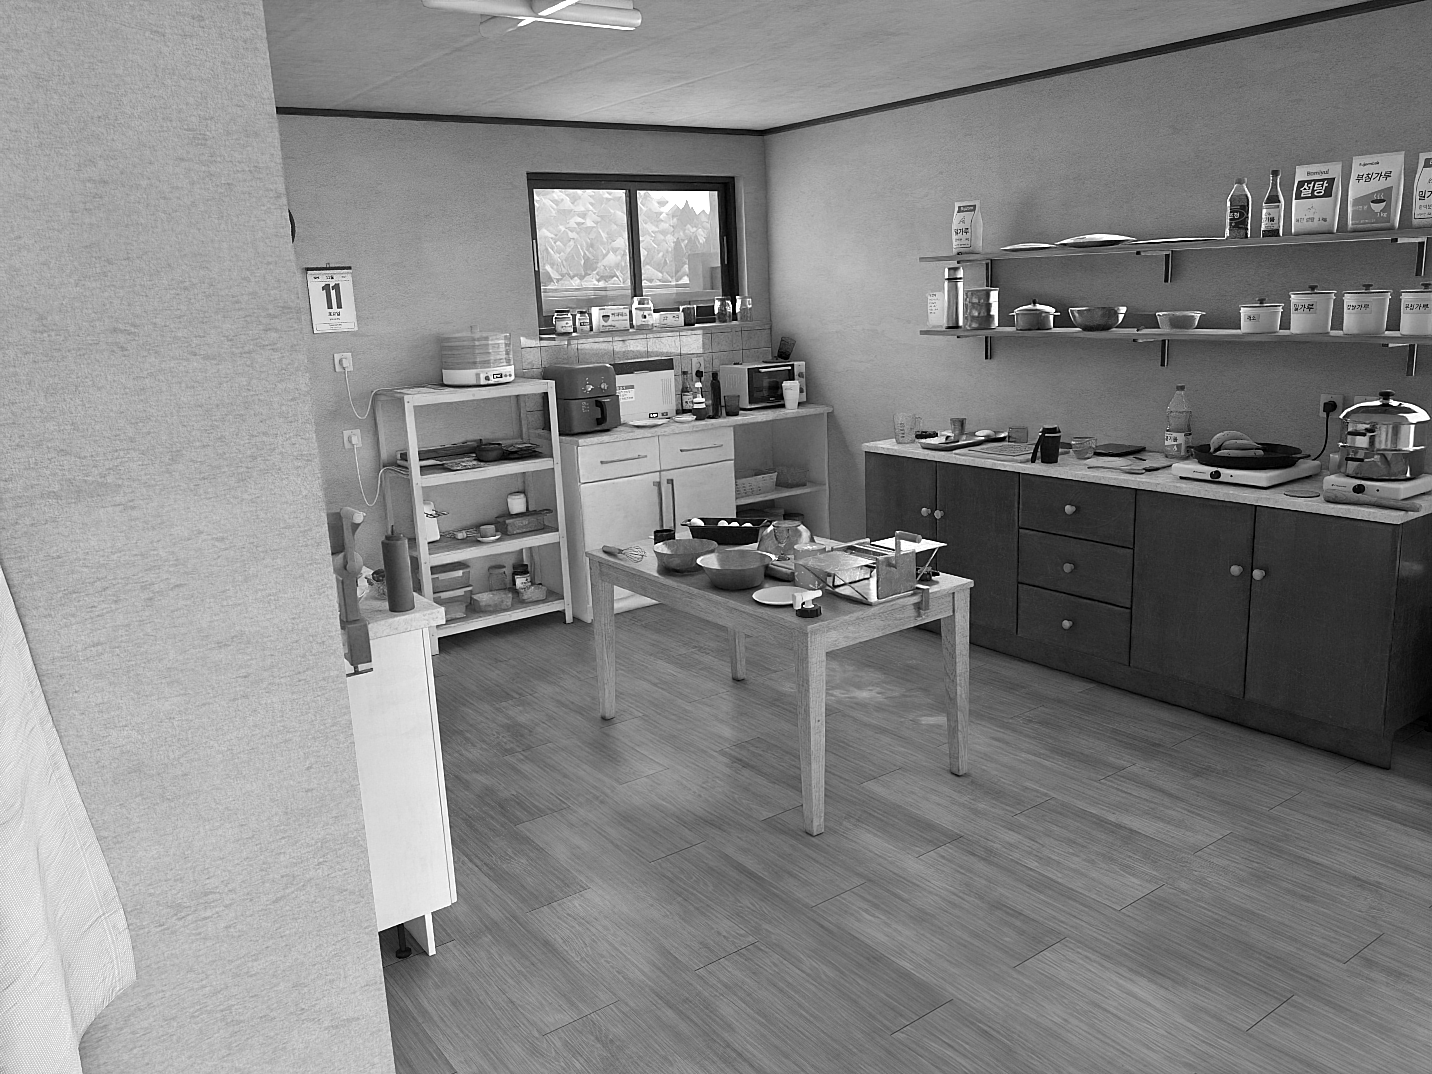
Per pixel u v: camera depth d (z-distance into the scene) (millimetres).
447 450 4986
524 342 5311
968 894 2822
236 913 1009
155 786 952
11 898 810
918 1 3202
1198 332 3957
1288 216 3815
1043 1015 2355
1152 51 4052
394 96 4365
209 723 970
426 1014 2448
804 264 5844
